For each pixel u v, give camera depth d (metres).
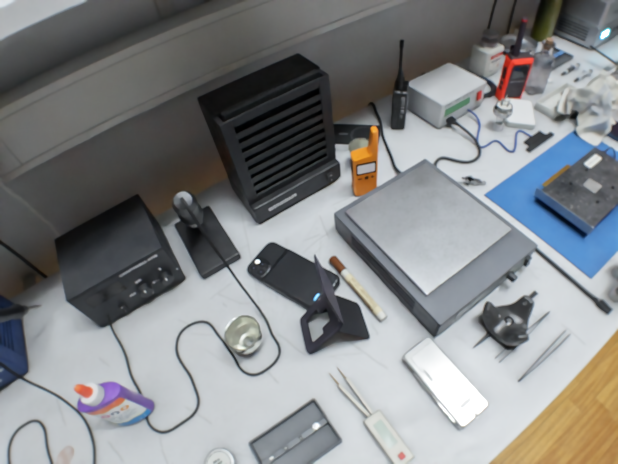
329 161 0.730
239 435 0.491
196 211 0.545
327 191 0.750
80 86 0.526
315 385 0.522
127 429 0.509
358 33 0.827
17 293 0.749
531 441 1.040
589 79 0.892
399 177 0.676
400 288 0.559
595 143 0.739
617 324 0.510
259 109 0.559
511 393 0.479
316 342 0.531
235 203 0.761
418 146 0.800
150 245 0.577
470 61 0.938
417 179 0.658
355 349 0.548
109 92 0.557
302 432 0.482
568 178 0.649
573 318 0.528
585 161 0.670
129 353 0.584
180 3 0.583
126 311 0.607
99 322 0.598
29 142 0.531
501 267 0.539
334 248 0.664
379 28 0.850
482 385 0.491
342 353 0.546
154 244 0.577
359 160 0.651
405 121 0.819
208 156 0.820
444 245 0.567
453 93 0.791
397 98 0.773
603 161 0.665
